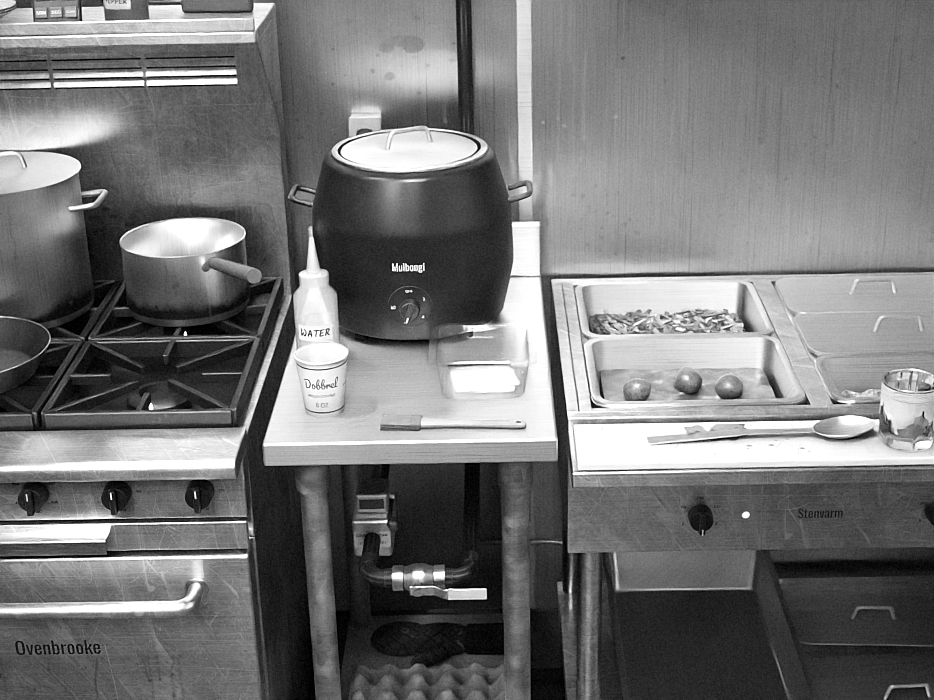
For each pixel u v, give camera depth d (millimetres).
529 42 2639
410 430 2149
